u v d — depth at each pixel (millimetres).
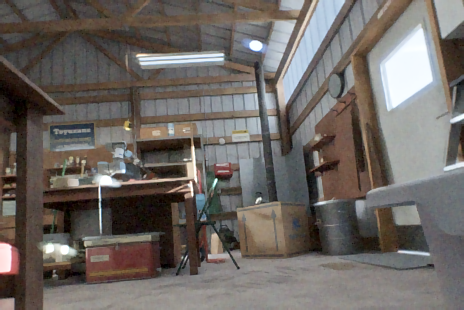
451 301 188
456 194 157
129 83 5150
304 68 4222
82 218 2874
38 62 5267
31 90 853
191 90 5276
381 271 1569
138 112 5031
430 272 1422
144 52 5386
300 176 4282
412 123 2108
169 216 2784
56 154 4989
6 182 4780
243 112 5259
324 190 3720
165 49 5275
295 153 4430
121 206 2717
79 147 5033
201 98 5303
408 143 2166
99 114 5191
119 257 2122
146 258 2126
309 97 4114
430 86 1916
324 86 3514
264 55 4882
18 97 886
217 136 5214
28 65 5115
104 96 5188
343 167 3156
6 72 758
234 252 4146
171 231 2765
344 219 2570
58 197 2092
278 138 5216
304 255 2820
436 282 1199
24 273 838
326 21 3418
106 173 2161
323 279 1484
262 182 4935
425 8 1906
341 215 2576
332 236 2604
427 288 1112
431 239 198
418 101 2033
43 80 5222
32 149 918
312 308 977
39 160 952
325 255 2650
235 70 5309
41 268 915
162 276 2165
